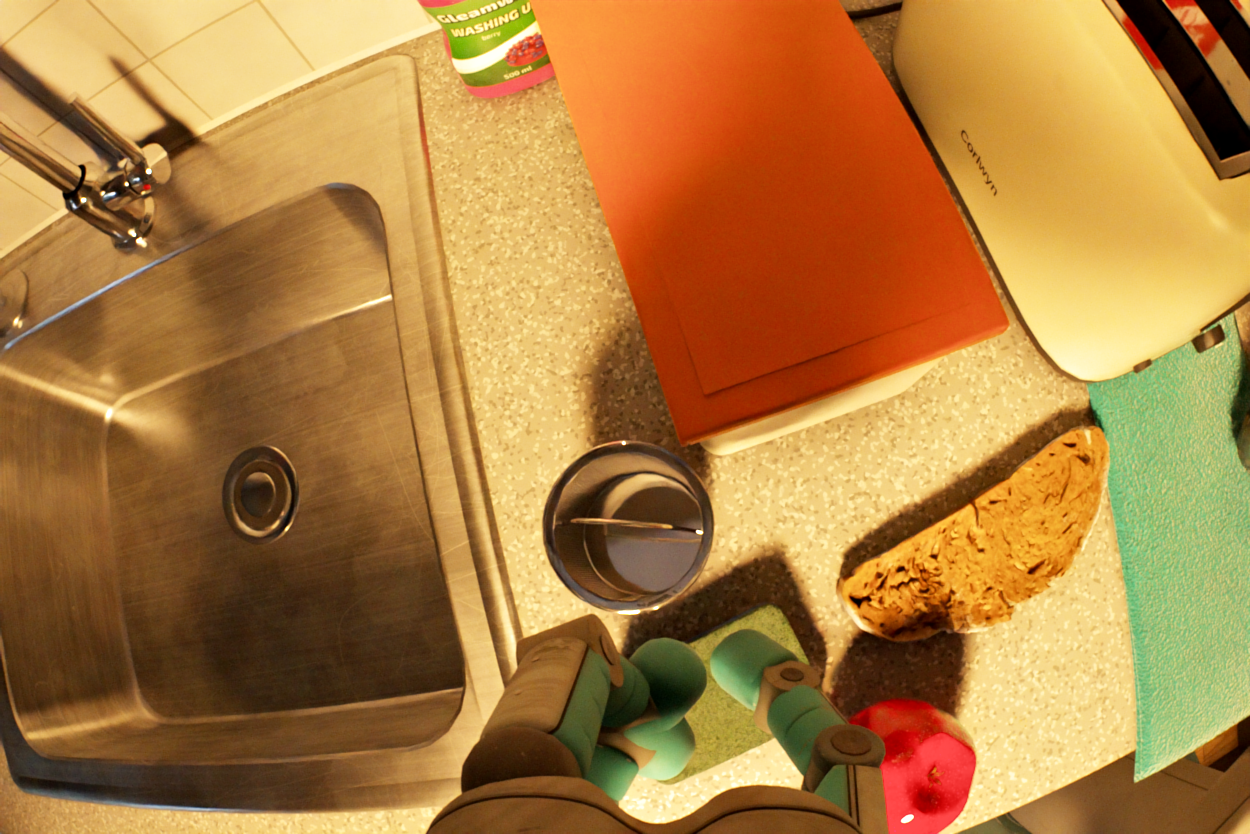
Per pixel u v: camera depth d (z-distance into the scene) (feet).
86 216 1.488
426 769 1.270
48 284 1.715
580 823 0.356
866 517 1.284
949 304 0.924
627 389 1.401
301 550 2.001
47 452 1.914
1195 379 1.215
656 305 0.981
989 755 1.139
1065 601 1.185
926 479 1.283
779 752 1.204
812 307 0.949
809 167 0.996
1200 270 0.770
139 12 1.269
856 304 0.942
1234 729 3.316
